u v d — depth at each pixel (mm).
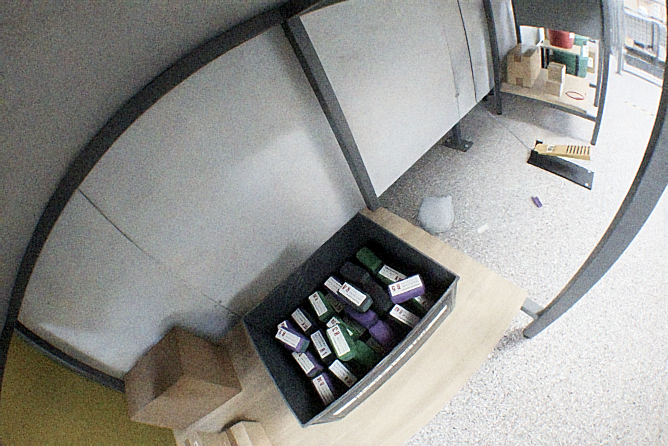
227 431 392
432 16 682
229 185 551
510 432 355
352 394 356
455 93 957
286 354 554
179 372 413
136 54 144
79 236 324
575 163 789
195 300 604
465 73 946
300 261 805
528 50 949
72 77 71
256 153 562
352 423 411
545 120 1049
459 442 400
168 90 327
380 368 368
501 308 463
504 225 788
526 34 1298
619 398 207
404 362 463
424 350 478
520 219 771
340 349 434
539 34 1542
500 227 791
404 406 405
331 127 619
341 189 784
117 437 292
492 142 1101
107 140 282
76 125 145
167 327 565
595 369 326
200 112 434
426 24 685
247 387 545
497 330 435
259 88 493
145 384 396
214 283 627
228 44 354
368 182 749
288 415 462
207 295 625
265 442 399
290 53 493
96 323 392
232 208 580
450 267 590
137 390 386
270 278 753
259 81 484
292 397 378
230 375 552
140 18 89
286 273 788
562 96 855
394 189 1143
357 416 420
